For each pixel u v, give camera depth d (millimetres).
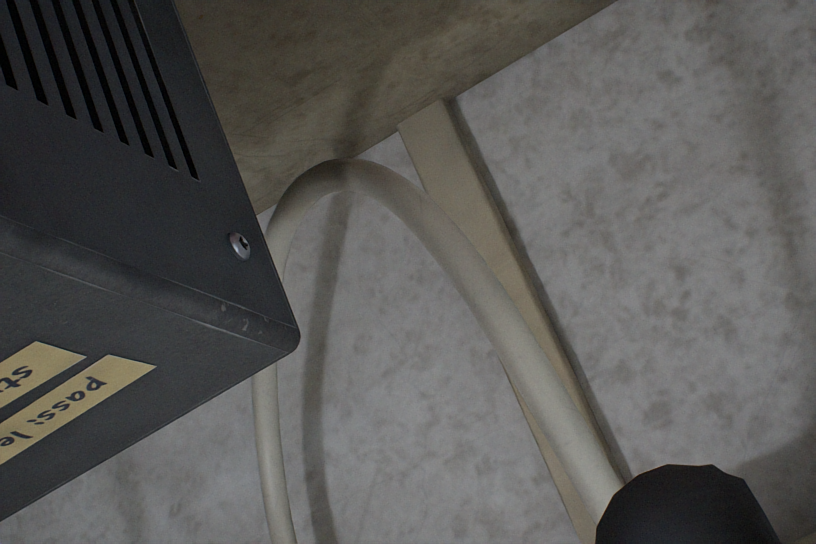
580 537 361
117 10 254
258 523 409
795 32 379
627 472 368
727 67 385
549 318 388
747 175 375
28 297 198
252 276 243
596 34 403
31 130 203
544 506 375
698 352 368
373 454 399
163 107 248
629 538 88
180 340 228
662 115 389
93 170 213
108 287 205
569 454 225
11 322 203
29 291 197
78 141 214
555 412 226
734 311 367
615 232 386
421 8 368
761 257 367
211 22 342
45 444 245
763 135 376
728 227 373
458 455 389
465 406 391
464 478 386
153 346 226
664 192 383
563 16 396
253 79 369
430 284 405
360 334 411
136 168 226
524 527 376
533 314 382
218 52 353
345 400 407
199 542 415
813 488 348
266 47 358
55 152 206
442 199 402
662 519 87
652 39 396
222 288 230
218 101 372
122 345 222
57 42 225
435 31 380
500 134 408
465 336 397
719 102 383
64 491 440
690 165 382
